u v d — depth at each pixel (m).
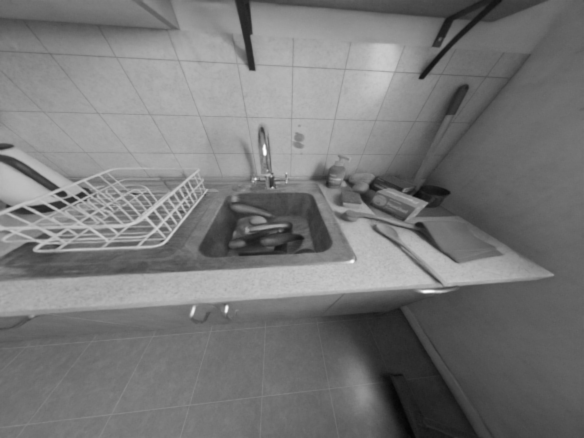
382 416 0.666
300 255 0.374
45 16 0.341
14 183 0.429
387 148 0.664
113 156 0.607
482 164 0.590
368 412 0.674
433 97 0.532
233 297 0.297
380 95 0.517
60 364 0.769
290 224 0.641
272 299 0.478
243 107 0.515
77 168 0.633
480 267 0.362
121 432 0.617
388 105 0.541
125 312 0.470
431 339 0.831
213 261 0.353
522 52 0.466
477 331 0.629
